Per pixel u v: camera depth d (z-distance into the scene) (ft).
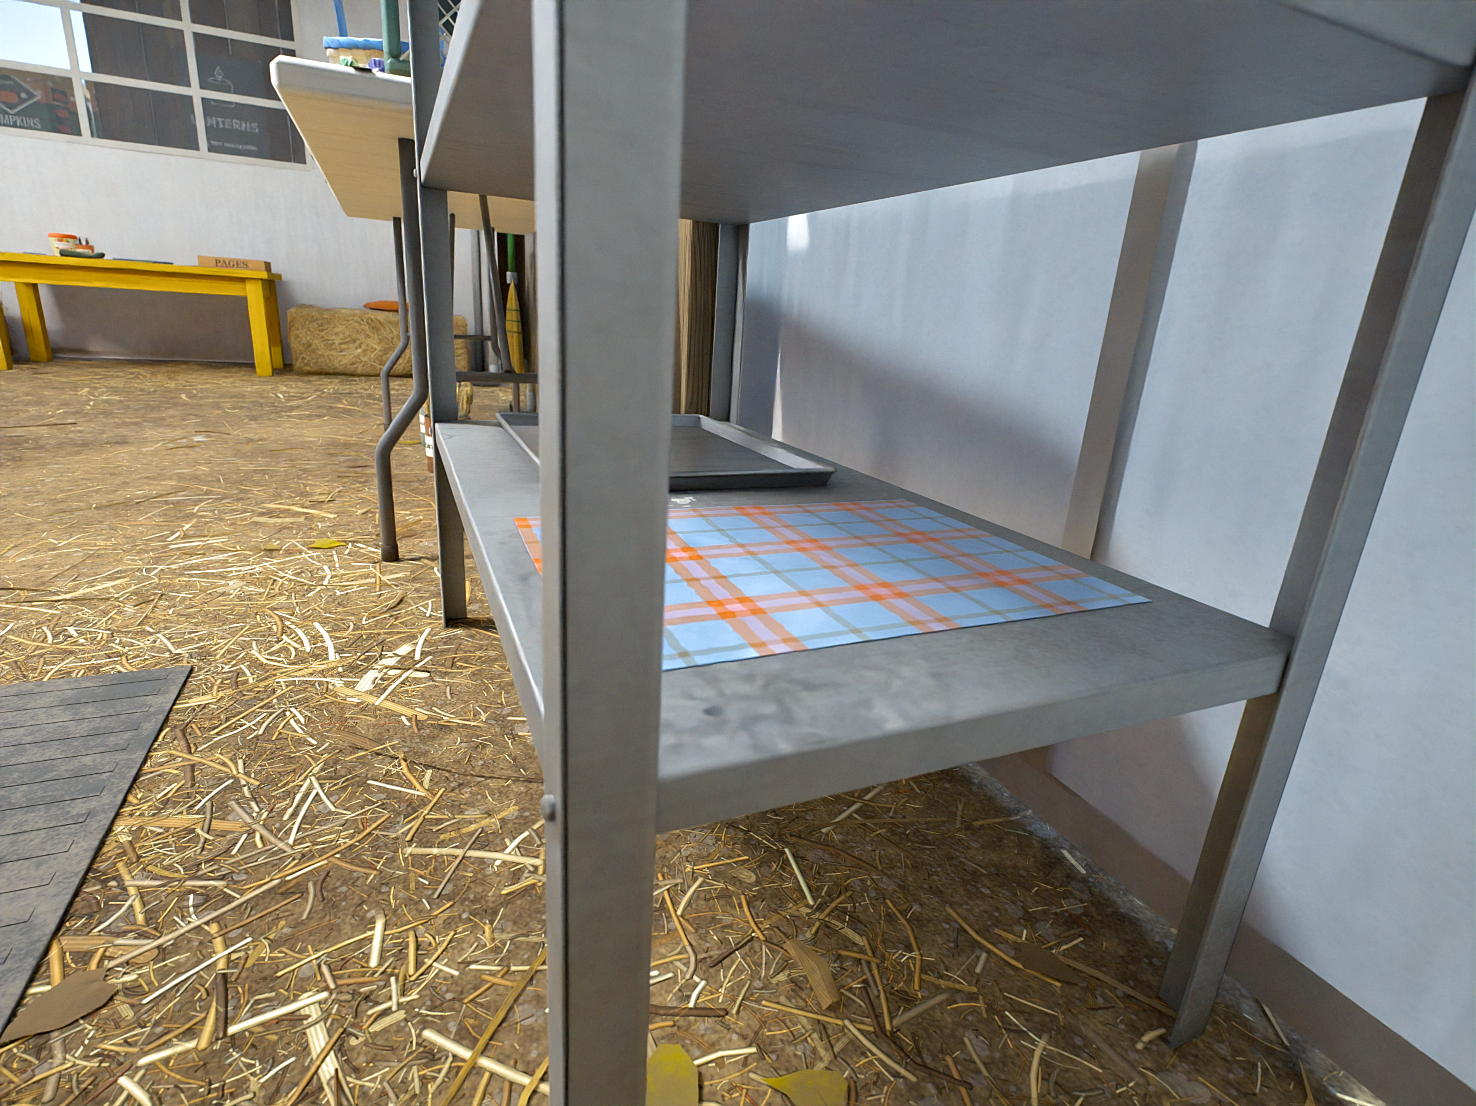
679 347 3.910
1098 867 2.268
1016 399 2.399
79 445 6.843
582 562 0.771
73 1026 1.582
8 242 12.575
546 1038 1.626
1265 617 1.716
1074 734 1.215
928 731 1.074
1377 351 1.340
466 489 2.197
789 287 3.667
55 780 2.314
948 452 2.707
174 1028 1.593
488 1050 1.591
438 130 2.041
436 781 2.459
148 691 2.840
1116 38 1.090
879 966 1.865
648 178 0.686
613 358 0.722
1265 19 0.994
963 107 1.478
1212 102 1.346
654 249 0.707
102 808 2.207
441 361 3.336
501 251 19.186
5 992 1.629
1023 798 2.471
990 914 2.056
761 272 3.923
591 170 0.665
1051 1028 1.730
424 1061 1.559
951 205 2.604
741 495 2.352
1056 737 1.199
